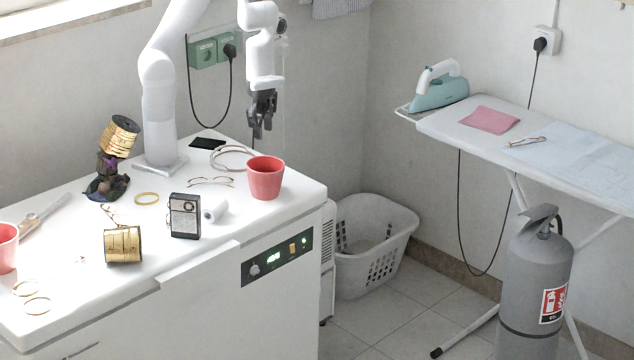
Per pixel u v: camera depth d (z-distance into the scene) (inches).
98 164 107.71
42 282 93.10
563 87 129.15
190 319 102.08
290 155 147.32
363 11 147.82
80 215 104.09
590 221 133.00
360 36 149.40
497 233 145.40
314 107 147.43
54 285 92.89
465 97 133.37
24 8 110.61
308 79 144.17
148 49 108.95
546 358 122.56
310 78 144.42
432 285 153.01
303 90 144.23
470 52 138.08
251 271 105.95
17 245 93.92
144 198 107.54
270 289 110.19
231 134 136.44
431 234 155.15
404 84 148.88
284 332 115.07
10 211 104.43
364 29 149.51
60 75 112.48
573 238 135.92
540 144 120.70
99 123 119.01
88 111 117.17
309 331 118.77
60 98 113.60
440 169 149.31
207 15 125.48
